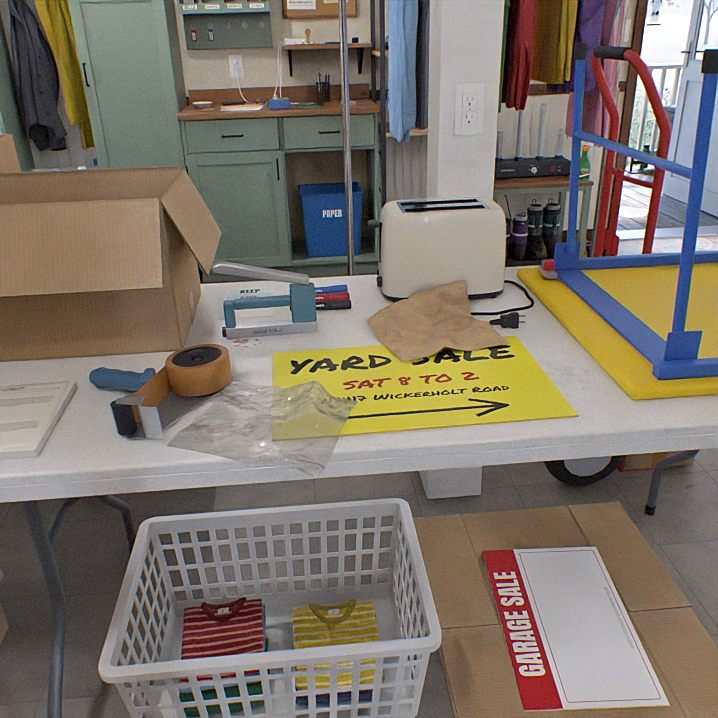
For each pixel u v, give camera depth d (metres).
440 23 1.523
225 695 1.295
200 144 3.506
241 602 1.578
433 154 1.693
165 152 3.612
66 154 3.870
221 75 3.796
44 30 3.598
